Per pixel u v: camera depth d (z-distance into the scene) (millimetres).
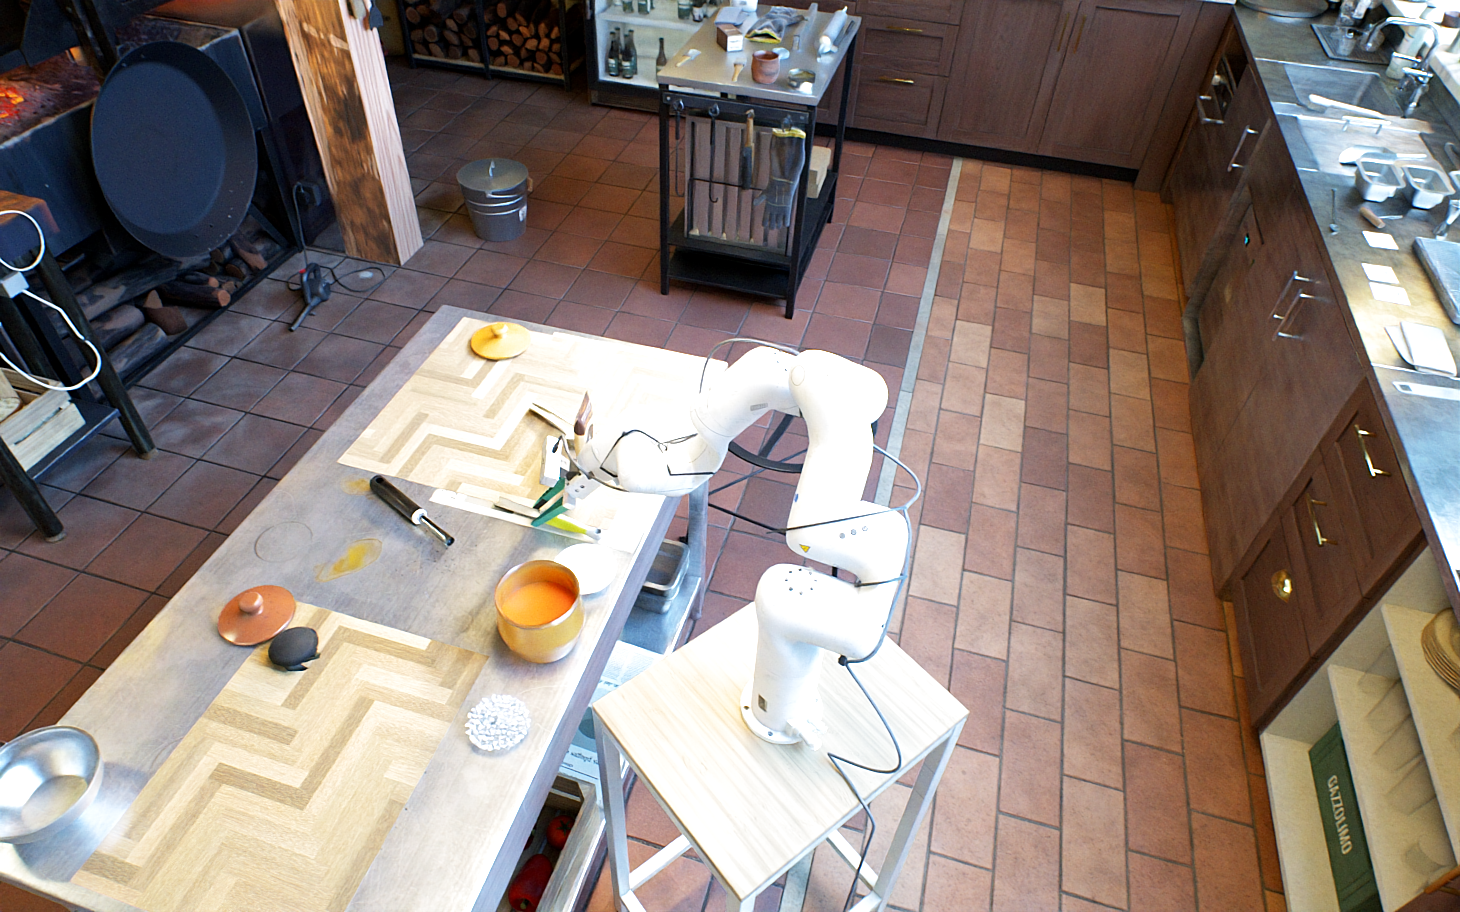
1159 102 4237
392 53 5547
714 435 1335
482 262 3895
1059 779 2233
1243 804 2196
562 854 1702
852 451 1161
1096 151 4463
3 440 2465
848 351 3494
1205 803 2195
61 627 2484
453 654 1419
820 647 1194
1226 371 2979
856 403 1155
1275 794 2091
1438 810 1755
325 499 1655
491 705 1341
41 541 2704
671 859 1946
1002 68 4346
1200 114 3834
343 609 1478
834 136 4881
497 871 1310
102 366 2709
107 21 2771
